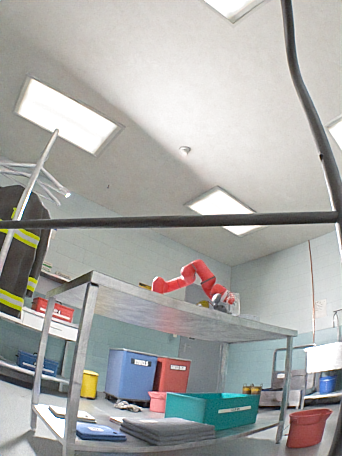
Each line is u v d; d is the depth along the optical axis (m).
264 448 1.196
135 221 0.453
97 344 3.440
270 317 4.435
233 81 2.246
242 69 2.120
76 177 3.734
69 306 3.405
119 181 3.715
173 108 2.608
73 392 0.769
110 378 3.123
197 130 2.817
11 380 2.311
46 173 1.446
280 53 1.897
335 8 1.327
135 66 2.225
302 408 2.620
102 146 3.159
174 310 1.231
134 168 3.456
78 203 4.035
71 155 3.349
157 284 1.794
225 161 3.158
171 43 1.993
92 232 4.026
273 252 4.974
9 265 1.387
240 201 3.754
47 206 3.691
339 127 2.400
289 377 1.532
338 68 1.841
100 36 1.957
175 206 4.071
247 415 1.371
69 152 3.303
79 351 0.850
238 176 3.347
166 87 2.401
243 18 1.666
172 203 4.015
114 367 3.147
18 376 2.568
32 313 2.528
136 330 3.896
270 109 2.436
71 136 3.050
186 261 5.003
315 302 3.848
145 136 2.974
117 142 3.093
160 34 1.925
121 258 4.189
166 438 0.877
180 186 3.661
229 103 2.465
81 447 0.671
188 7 1.677
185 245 5.107
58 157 3.400
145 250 4.524
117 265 4.103
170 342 4.176
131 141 3.060
